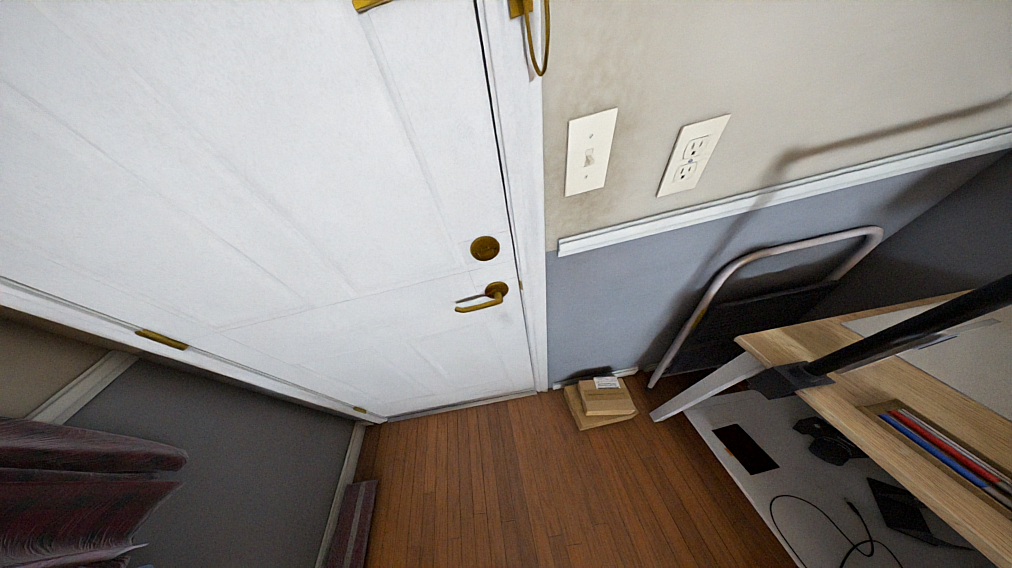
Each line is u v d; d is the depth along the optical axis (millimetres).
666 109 312
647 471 904
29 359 458
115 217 336
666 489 857
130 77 239
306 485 912
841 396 397
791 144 371
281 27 224
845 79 311
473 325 682
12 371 440
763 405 807
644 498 854
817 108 334
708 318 688
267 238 387
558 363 968
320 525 924
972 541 284
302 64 244
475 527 902
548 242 464
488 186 365
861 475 648
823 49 284
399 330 642
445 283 521
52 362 480
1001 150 427
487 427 1152
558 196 390
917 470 323
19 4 197
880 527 582
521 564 807
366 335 642
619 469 927
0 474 377
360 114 281
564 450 1013
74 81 233
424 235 422
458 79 266
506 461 1032
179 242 376
